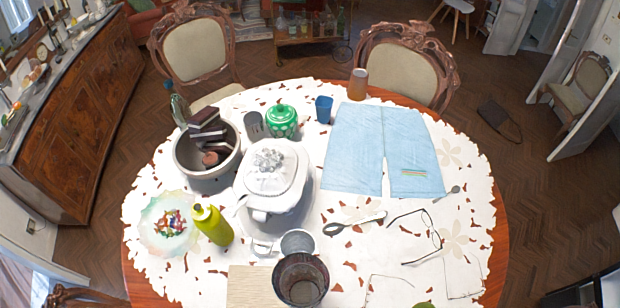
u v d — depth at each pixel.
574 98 1.670
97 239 1.380
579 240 1.291
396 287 0.631
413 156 0.906
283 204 0.637
